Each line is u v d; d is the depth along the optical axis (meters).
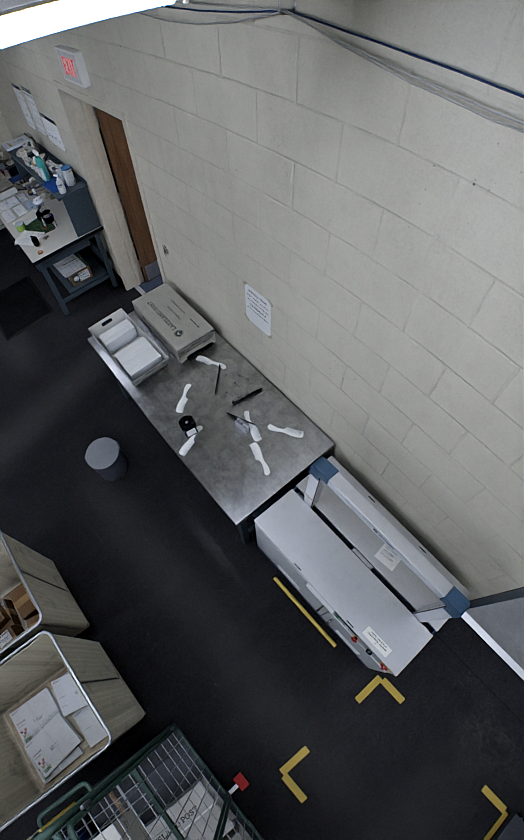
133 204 3.567
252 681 2.472
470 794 2.064
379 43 0.814
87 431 3.441
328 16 0.884
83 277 4.059
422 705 2.353
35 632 1.955
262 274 1.982
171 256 2.765
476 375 1.278
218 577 2.828
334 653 2.550
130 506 3.101
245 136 1.435
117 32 1.589
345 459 2.496
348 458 2.454
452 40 0.720
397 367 1.595
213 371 2.739
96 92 2.114
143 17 1.397
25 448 3.365
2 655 1.863
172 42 1.376
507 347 1.114
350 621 1.949
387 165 1.062
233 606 2.725
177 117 1.681
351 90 0.986
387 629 1.921
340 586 2.040
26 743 2.098
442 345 1.328
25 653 1.843
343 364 1.899
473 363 1.260
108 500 3.126
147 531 3.001
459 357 1.296
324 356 1.992
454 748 2.207
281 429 2.506
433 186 0.994
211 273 2.429
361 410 2.013
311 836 1.996
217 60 1.273
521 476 1.356
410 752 2.213
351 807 2.070
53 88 2.575
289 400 2.647
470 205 0.944
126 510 3.085
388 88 0.904
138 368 2.631
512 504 1.476
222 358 2.793
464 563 2.036
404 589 2.018
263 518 2.236
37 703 2.219
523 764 2.124
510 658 2.459
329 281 1.611
